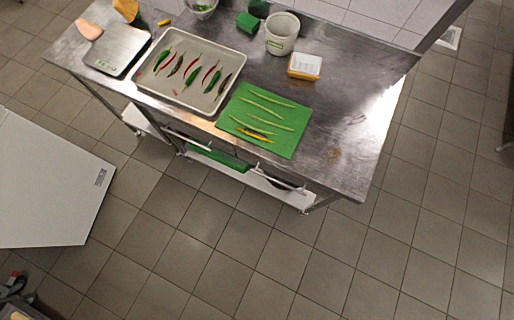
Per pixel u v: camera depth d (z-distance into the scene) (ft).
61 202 4.028
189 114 2.680
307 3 2.741
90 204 4.737
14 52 6.470
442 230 5.021
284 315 4.464
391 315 4.485
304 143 2.577
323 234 4.965
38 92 6.050
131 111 4.964
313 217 5.080
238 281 4.648
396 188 5.317
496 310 4.534
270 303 4.528
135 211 5.077
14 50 6.493
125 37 3.218
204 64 2.908
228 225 5.003
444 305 4.552
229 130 2.575
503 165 5.539
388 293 4.609
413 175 5.424
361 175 2.462
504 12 7.207
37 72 6.257
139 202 5.142
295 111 2.665
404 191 5.296
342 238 4.942
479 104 6.089
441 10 2.222
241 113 2.648
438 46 6.724
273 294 4.579
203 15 2.990
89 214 4.764
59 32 6.728
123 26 3.284
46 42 6.601
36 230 3.662
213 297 4.550
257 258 4.793
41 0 7.141
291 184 4.491
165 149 5.566
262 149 2.547
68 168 4.036
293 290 4.611
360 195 2.391
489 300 4.590
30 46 6.546
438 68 6.462
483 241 4.956
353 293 4.602
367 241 4.928
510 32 6.936
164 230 4.953
